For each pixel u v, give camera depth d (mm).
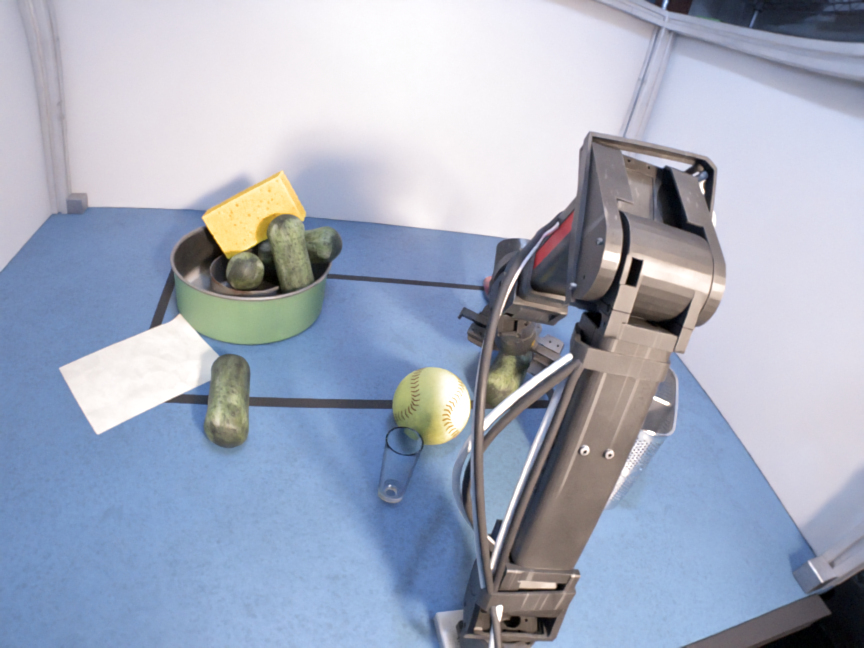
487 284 973
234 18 806
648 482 673
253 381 673
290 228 700
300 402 662
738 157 801
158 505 488
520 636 376
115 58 789
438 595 486
